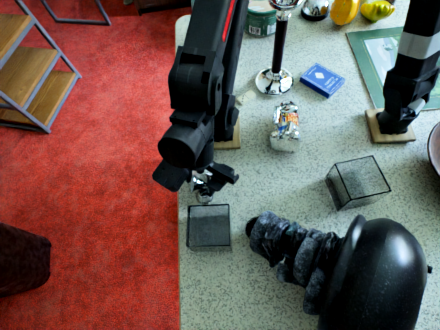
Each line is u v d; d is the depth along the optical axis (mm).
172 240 1274
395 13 763
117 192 1413
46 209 1409
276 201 554
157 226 1311
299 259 381
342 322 313
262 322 462
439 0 370
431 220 509
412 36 424
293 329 454
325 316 330
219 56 386
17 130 1667
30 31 2100
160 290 1182
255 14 707
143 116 1620
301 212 539
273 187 568
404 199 531
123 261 1253
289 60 722
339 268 326
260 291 484
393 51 696
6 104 1421
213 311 477
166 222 1316
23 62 1558
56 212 1396
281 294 478
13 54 1599
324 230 520
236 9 449
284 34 548
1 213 1424
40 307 1199
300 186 563
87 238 1319
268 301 475
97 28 2037
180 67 366
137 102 1674
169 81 370
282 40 560
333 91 640
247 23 753
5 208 1435
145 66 1807
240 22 457
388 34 724
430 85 484
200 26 369
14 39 1329
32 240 1186
